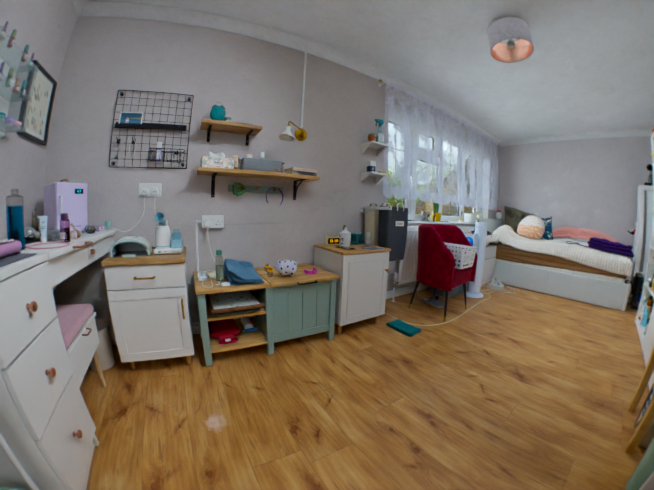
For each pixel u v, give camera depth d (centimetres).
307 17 140.4
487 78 191.2
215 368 121.5
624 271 162.0
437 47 161.6
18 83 49.2
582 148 253.5
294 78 173.9
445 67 188.7
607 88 135.1
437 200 267.2
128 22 105.1
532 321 175.8
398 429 85.0
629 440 41.8
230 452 69.5
